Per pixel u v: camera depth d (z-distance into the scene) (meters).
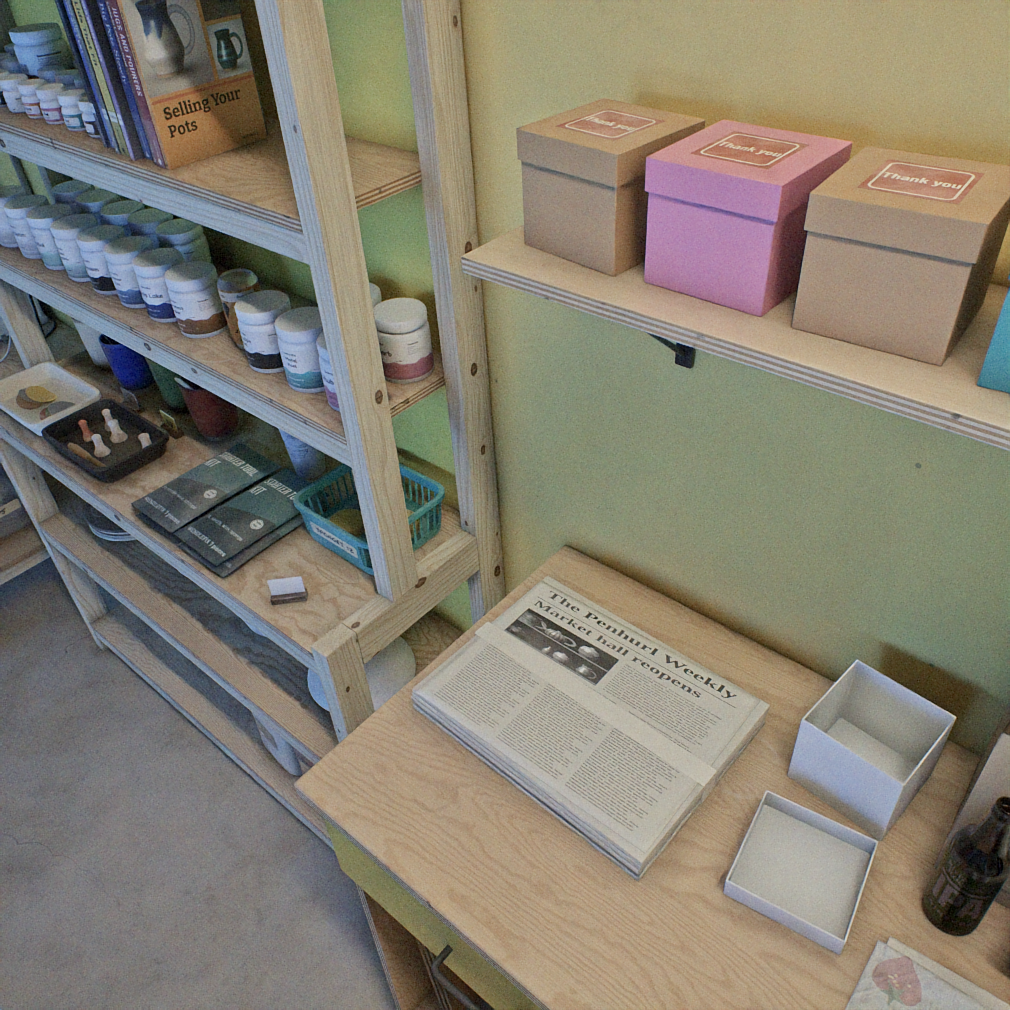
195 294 1.457
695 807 1.090
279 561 1.556
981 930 0.965
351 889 1.967
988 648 1.048
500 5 1.031
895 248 0.688
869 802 1.031
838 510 1.088
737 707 1.164
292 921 1.917
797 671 1.256
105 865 2.042
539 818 1.097
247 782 2.197
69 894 1.992
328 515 1.630
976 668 1.074
